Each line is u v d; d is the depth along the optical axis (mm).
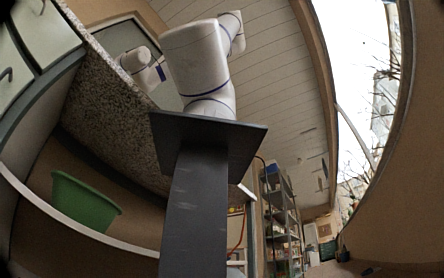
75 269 295
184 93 405
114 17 919
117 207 375
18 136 123
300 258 2621
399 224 651
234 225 2850
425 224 319
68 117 421
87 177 556
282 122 2995
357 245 1996
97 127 469
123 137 510
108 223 357
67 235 350
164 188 798
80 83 330
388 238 817
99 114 426
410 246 424
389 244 774
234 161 388
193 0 1464
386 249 818
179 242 205
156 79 746
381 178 1003
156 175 698
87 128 471
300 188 5152
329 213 6010
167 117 288
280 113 2838
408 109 469
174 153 368
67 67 211
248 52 2038
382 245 931
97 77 328
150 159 605
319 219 6334
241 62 2157
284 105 2703
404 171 613
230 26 523
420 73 284
